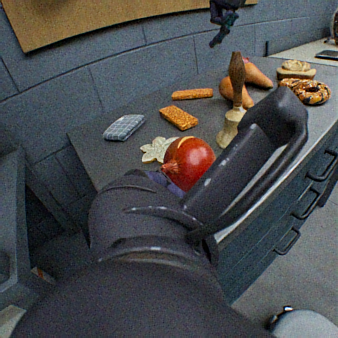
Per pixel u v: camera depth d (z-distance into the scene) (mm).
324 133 326
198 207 58
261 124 53
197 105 508
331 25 1119
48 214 636
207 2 600
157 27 567
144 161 350
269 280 851
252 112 56
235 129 322
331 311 673
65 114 535
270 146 55
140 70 608
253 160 56
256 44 860
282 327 518
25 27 368
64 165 601
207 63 748
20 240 228
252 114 55
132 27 526
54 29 406
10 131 461
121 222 54
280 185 263
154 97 616
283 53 939
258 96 493
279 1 817
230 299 622
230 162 56
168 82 689
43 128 514
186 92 558
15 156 413
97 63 522
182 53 664
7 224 241
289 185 345
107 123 530
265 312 747
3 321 366
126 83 602
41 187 529
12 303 178
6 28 356
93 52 500
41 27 388
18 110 453
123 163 370
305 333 486
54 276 550
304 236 974
